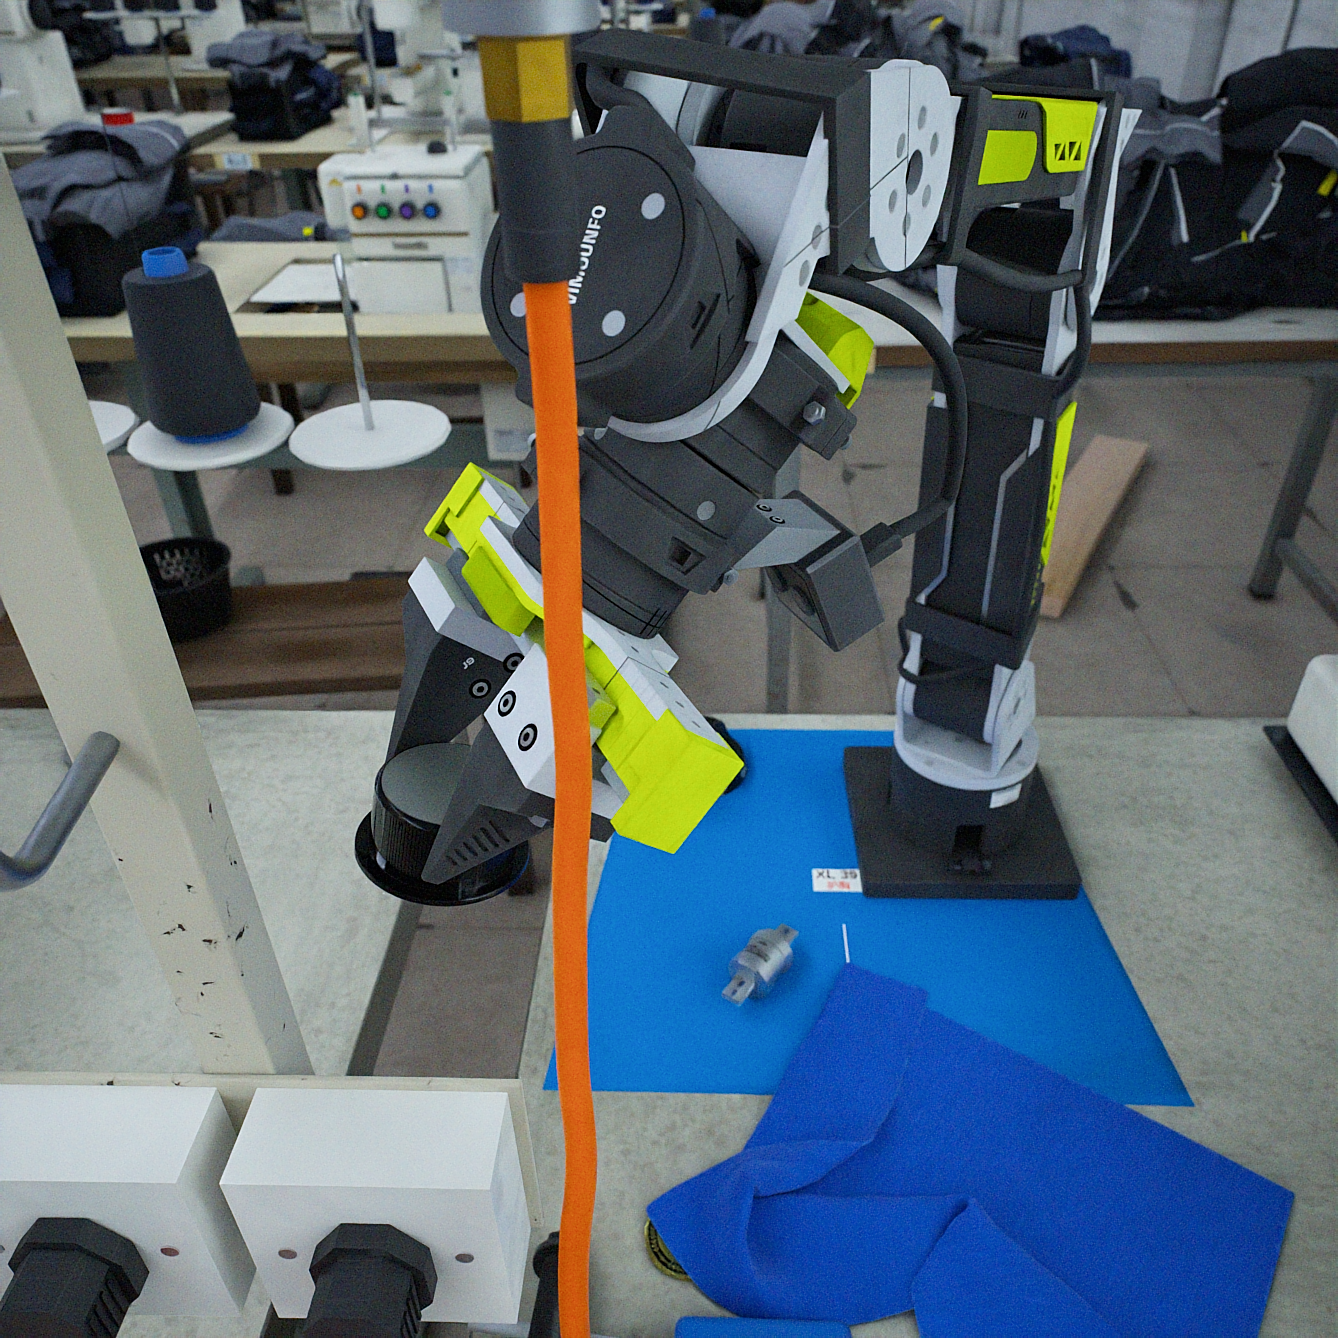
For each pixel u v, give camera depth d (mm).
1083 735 878
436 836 351
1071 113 423
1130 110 506
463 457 2149
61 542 264
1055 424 544
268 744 891
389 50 4248
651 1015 667
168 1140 366
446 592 376
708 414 291
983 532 611
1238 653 2273
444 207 1768
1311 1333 518
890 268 329
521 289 273
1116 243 1667
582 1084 297
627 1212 570
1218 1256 545
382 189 1755
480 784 330
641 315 256
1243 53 3981
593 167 267
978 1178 579
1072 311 521
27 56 3000
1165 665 2243
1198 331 1646
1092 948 703
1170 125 1630
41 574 269
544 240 206
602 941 715
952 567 635
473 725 2129
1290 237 1678
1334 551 2604
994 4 7409
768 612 2160
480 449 2138
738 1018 664
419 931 1709
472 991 1613
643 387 269
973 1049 642
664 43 297
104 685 288
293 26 5632
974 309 541
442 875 355
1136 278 1711
